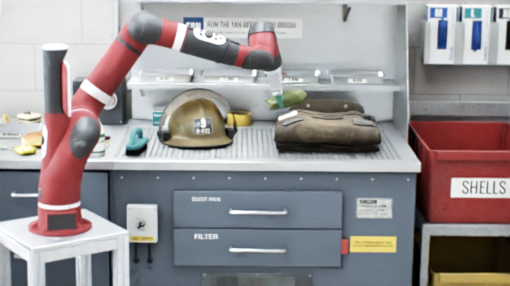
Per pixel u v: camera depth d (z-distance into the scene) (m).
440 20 4.658
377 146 4.218
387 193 4.115
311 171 4.094
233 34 4.709
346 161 4.074
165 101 4.769
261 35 3.767
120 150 4.213
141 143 4.143
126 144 4.121
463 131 4.769
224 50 3.668
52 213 3.608
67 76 3.471
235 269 4.173
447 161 4.232
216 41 3.663
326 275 4.182
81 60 4.772
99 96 3.785
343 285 4.191
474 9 4.643
